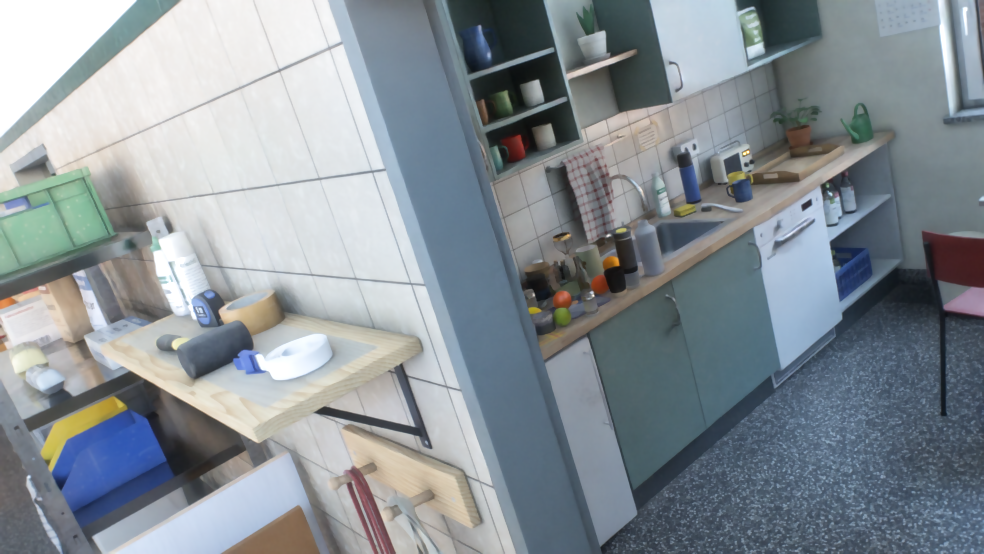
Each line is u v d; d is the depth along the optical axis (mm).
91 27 1589
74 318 2173
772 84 4548
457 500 1124
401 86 902
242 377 1107
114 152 1863
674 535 3008
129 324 1859
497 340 1010
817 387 3715
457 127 953
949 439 3061
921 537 2621
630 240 2978
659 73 3526
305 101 1015
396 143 902
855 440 3235
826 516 2856
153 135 1574
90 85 1778
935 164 4087
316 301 1274
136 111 1594
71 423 2063
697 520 3052
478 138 2886
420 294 995
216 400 1045
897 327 4035
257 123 1159
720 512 3056
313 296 1275
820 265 3860
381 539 1298
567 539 1109
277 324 1333
